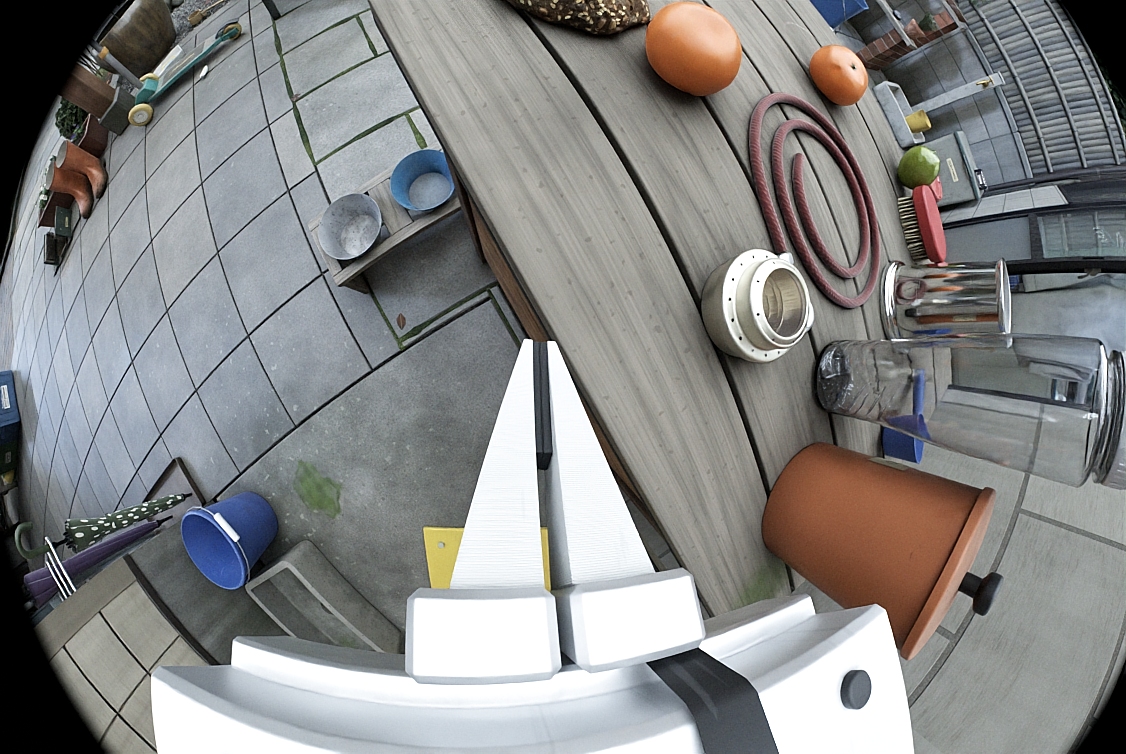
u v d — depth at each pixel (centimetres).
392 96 57.6
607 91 15.1
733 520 21.6
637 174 16.4
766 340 15.3
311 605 64.6
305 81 47.6
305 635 59.2
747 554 22.8
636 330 17.6
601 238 16.4
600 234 16.3
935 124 106.8
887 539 12.5
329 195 58.2
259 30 33.1
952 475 27.1
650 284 17.4
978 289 14.6
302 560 59.3
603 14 12.3
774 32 17.6
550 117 14.6
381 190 50.5
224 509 46.4
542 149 14.8
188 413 51.1
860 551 13.8
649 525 57.4
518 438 5.5
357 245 53.4
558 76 14.2
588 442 5.8
